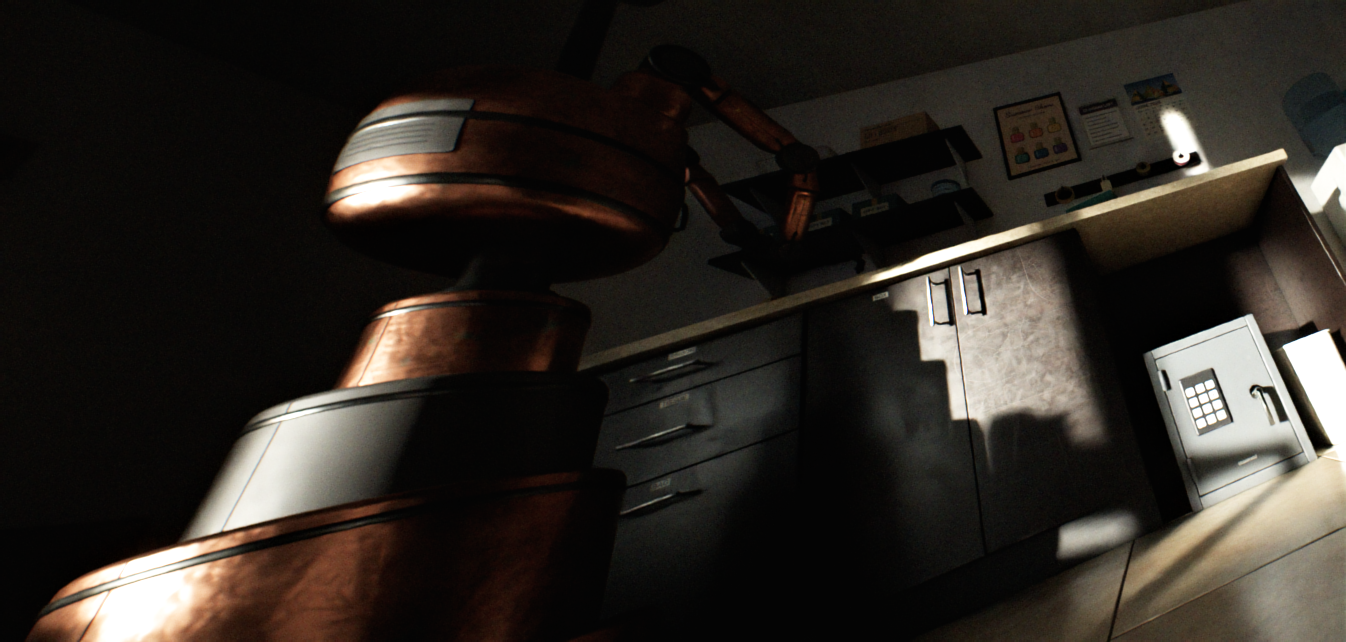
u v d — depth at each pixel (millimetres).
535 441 666
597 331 1667
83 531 982
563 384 716
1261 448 1094
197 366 1222
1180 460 1077
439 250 760
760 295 1744
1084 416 1065
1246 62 2414
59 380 1063
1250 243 1853
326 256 1478
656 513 960
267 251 1377
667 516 958
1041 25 2326
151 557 453
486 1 1499
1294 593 483
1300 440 1102
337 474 541
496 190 736
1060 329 1165
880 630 925
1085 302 1202
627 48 1763
